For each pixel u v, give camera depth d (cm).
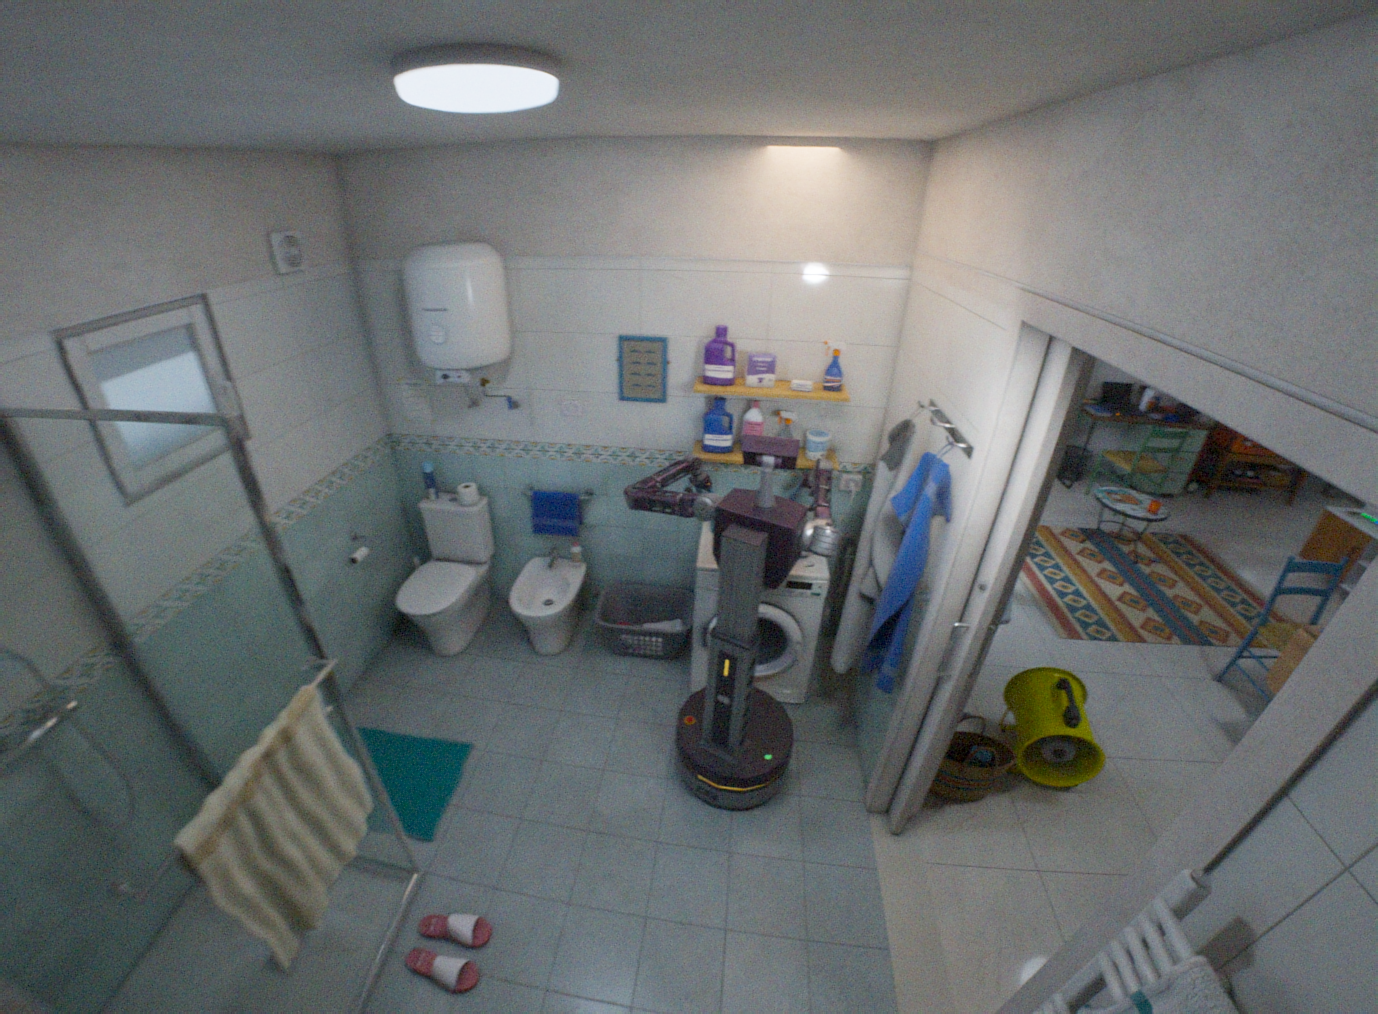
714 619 262.8
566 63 100.9
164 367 178.3
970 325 167.6
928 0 63.6
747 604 190.4
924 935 187.9
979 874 206.4
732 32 81.7
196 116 120.4
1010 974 174.2
